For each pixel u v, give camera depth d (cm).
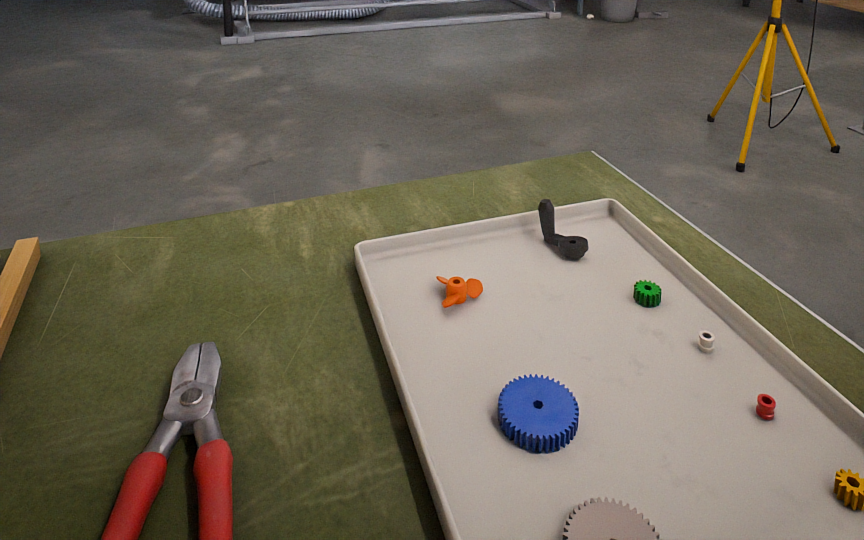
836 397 34.8
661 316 42.5
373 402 35.6
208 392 34.4
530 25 479.7
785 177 250.6
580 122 300.4
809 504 30.1
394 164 255.2
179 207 220.8
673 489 30.7
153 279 45.7
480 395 35.9
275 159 257.6
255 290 44.7
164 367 37.8
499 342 39.9
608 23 490.1
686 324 41.8
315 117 300.5
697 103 327.4
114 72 358.2
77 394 35.8
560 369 37.8
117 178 240.0
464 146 272.6
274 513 29.5
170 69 365.0
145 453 30.6
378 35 444.4
